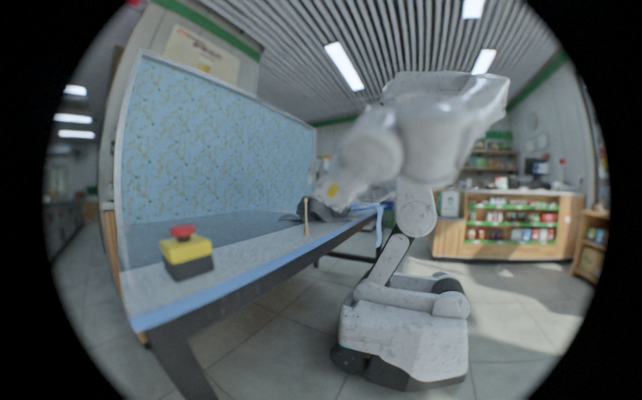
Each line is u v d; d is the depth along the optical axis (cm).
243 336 82.3
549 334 43.5
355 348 55.7
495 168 254.1
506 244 141.2
